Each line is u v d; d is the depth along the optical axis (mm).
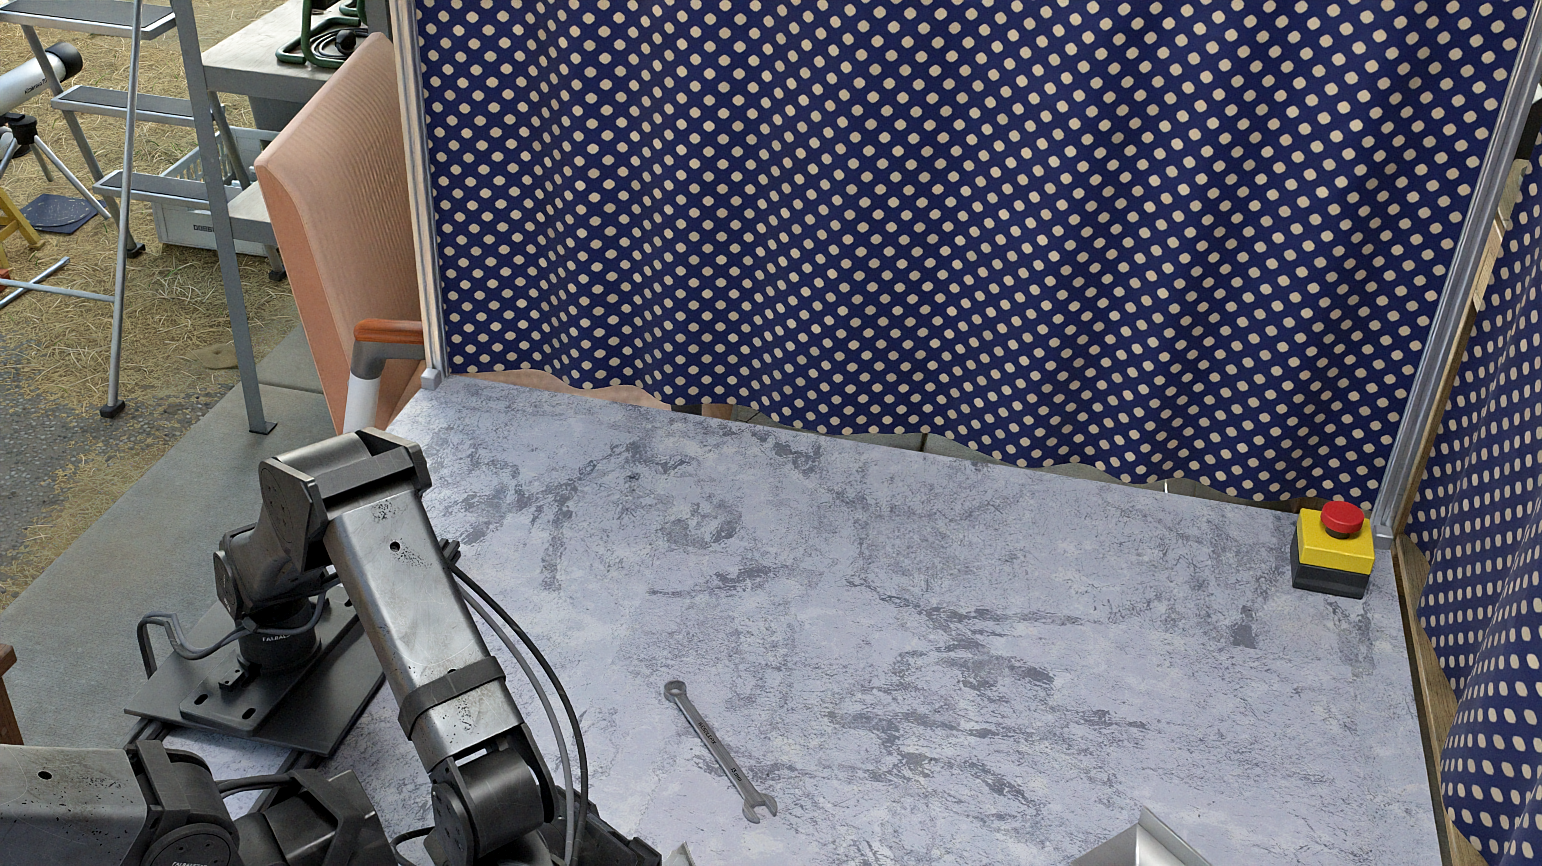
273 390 3318
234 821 887
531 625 1436
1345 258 1490
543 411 1746
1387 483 1567
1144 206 1522
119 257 3155
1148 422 1627
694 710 1335
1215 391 1616
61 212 3992
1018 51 1468
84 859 774
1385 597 1521
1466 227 1412
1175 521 1615
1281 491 1647
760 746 1312
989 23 1467
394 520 972
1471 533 1392
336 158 2034
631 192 1658
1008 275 1587
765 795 1256
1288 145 1457
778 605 1470
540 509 1589
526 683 1370
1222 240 1517
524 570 1504
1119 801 1275
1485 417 1376
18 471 3038
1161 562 1554
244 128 4085
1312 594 1520
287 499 1002
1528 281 1379
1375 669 1430
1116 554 1563
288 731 1272
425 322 1748
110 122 4524
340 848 871
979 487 1653
